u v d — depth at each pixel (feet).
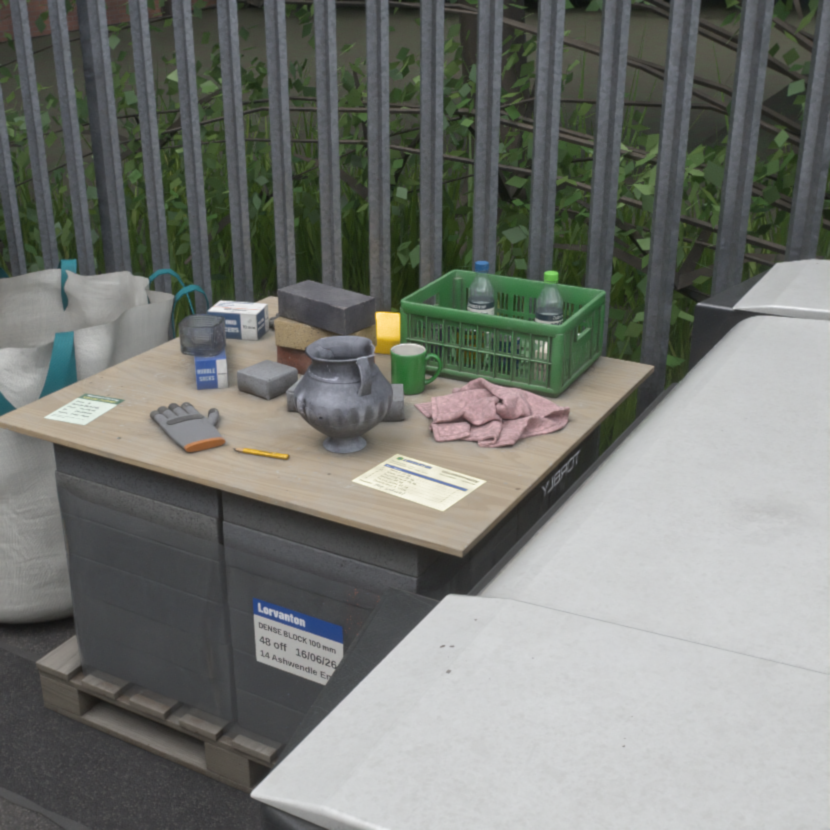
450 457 7.449
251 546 7.398
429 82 9.309
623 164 19.321
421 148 9.516
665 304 8.944
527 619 3.701
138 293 10.886
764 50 7.959
